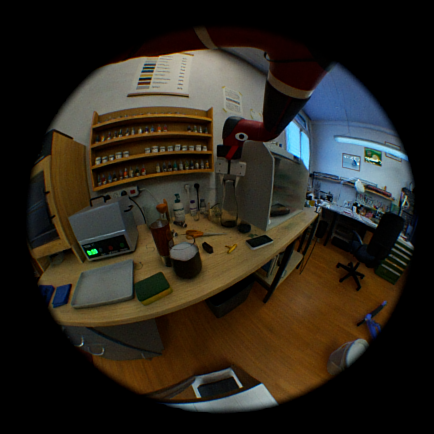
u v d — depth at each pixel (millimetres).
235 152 395
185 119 530
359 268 822
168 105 456
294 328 551
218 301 898
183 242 327
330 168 1588
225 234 529
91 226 241
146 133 428
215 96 569
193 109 548
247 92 663
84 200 326
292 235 493
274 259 808
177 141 600
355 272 721
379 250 361
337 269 1005
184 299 229
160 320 671
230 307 761
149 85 298
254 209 579
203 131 659
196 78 417
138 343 247
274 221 623
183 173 692
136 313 162
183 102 492
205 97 541
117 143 380
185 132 545
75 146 168
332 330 353
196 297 238
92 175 327
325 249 1469
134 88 256
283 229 554
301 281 1028
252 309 829
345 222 1423
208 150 719
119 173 449
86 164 309
